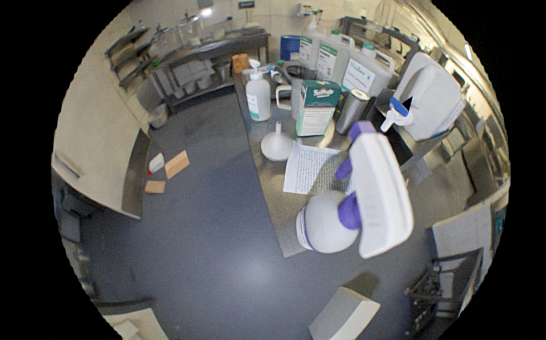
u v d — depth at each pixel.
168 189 1.139
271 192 0.344
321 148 0.404
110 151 0.641
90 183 0.350
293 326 0.641
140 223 0.945
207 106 1.692
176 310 0.592
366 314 0.425
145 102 1.282
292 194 0.342
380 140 0.080
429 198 1.103
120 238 0.804
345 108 0.354
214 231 0.997
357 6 0.943
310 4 0.992
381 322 0.533
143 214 0.994
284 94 0.495
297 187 0.349
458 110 0.105
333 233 0.129
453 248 0.469
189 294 0.714
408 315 0.464
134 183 0.985
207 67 1.731
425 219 0.992
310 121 0.364
